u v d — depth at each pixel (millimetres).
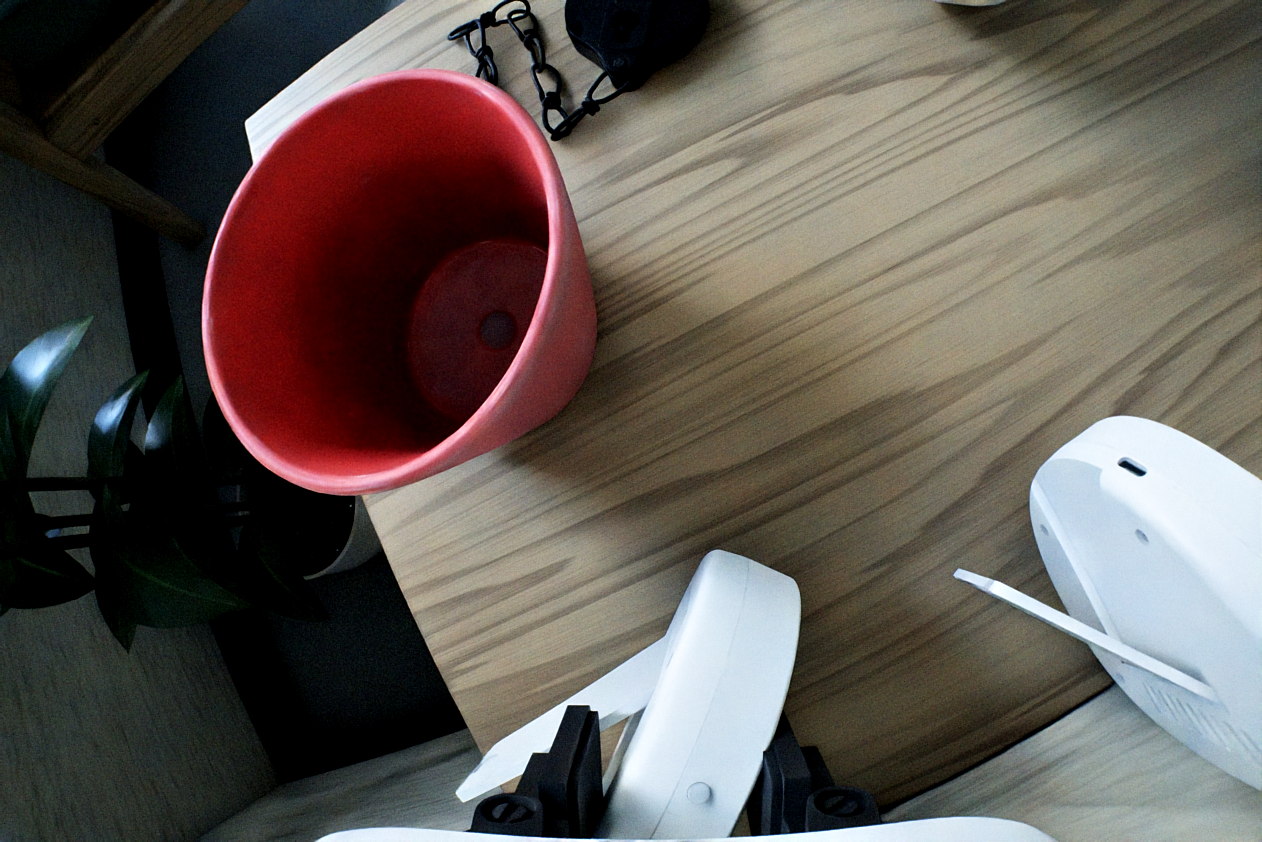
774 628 130
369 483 135
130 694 576
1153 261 182
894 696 195
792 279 212
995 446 194
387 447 174
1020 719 184
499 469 230
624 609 217
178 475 476
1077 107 190
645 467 218
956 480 196
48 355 307
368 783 570
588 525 221
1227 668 101
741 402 213
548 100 224
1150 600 125
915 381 201
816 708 201
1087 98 190
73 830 453
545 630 222
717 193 219
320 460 148
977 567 192
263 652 815
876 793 194
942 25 203
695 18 209
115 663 578
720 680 119
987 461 194
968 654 191
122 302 834
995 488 193
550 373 150
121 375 783
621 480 220
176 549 476
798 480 207
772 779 101
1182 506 103
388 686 798
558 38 236
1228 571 92
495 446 168
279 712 780
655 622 214
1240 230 175
